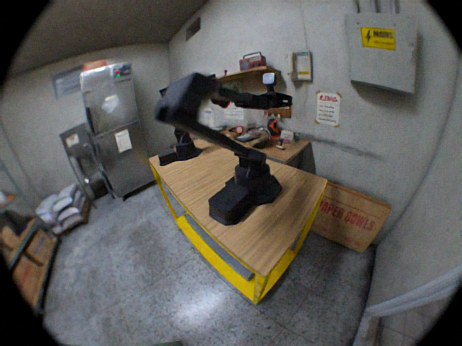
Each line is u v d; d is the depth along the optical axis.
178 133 0.789
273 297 0.647
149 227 1.246
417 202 0.370
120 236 1.071
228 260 0.740
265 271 0.241
